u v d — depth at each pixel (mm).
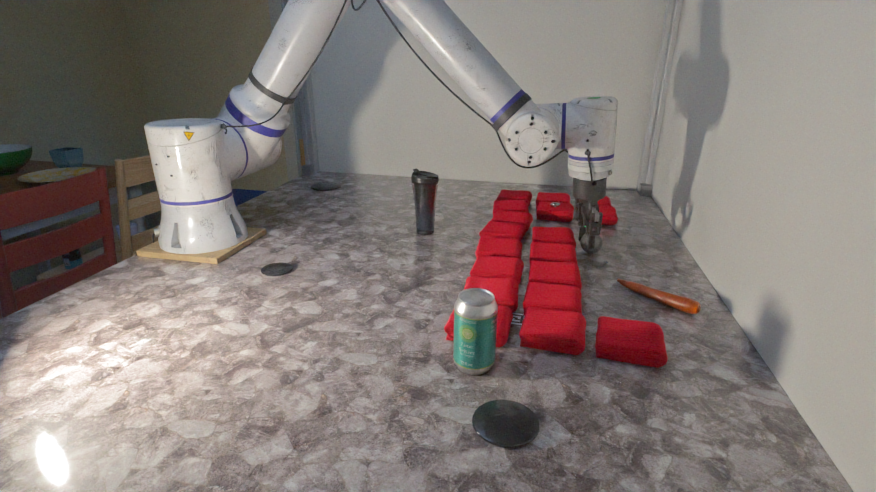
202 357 781
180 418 651
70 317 893
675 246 1253
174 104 2993
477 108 1779
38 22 2387
